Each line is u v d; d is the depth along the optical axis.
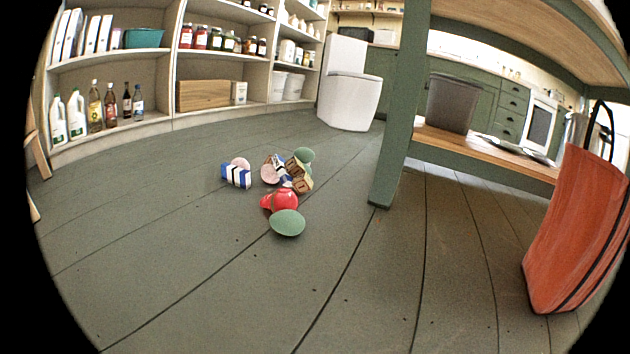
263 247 0.340
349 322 0.215
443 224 0.480
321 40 2.140
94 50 0.279
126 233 0.222
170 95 0.797
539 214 0.507
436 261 0.346
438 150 0.443
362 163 0.857
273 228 0.366
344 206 0.527
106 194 0.275
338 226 0.443
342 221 0.463
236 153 0.754
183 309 0.158
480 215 0.526
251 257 0.309
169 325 0.118
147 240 0.242
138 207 0.308
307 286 0.274
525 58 0.610
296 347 0.167
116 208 0.260
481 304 0.213
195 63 1.156
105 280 0.095
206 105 1.092
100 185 0.286
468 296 0.241
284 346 0.161
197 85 0.978
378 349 0.167
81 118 0.297
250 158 0.731
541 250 0.204
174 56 0.734
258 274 0.277
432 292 0.267
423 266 0.334
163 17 0.731
